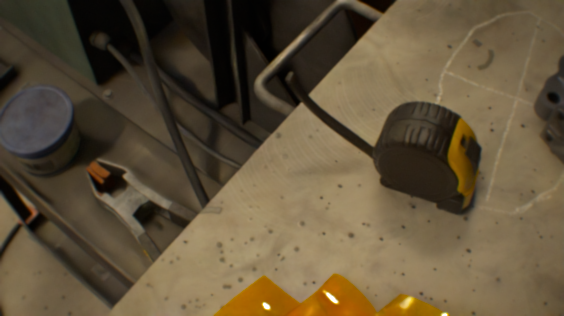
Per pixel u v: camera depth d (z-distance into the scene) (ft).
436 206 1.464
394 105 1.630
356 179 1.518
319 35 2.088
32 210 4.337
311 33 1.786
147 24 2.781
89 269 4.008
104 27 2.544
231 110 2.662
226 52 2.444
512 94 1.651
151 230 2.456
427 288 1.372
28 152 2.373
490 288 1.368
